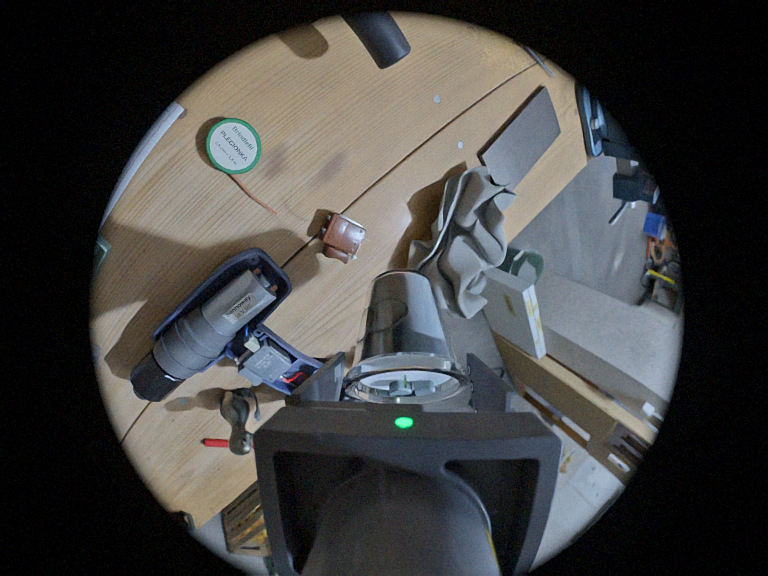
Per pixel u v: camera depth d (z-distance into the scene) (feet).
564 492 10.945
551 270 7.204
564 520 10.157
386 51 0.516
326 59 0.651
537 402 9.383
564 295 5.162
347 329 1.117
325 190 0.828
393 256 1.061
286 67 0.619
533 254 5.042
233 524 4.542
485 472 0.292
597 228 7.561
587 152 1.339
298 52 0.610
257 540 4.744
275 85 0.631
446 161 0.979
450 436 0.252
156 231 0.652
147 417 0.855
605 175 6.595
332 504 0.252
